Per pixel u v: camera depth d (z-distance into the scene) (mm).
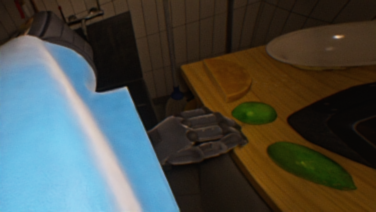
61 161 89
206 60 598
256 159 426
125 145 169
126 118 189
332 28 529
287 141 435
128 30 1260
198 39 1292
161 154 377
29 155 96
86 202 77
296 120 416
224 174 626
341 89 482
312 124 396
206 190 905
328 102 409
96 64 1423
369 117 368
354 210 373
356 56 513
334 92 480
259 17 1189
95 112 198
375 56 500
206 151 344
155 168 152
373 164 386
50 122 107
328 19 932
